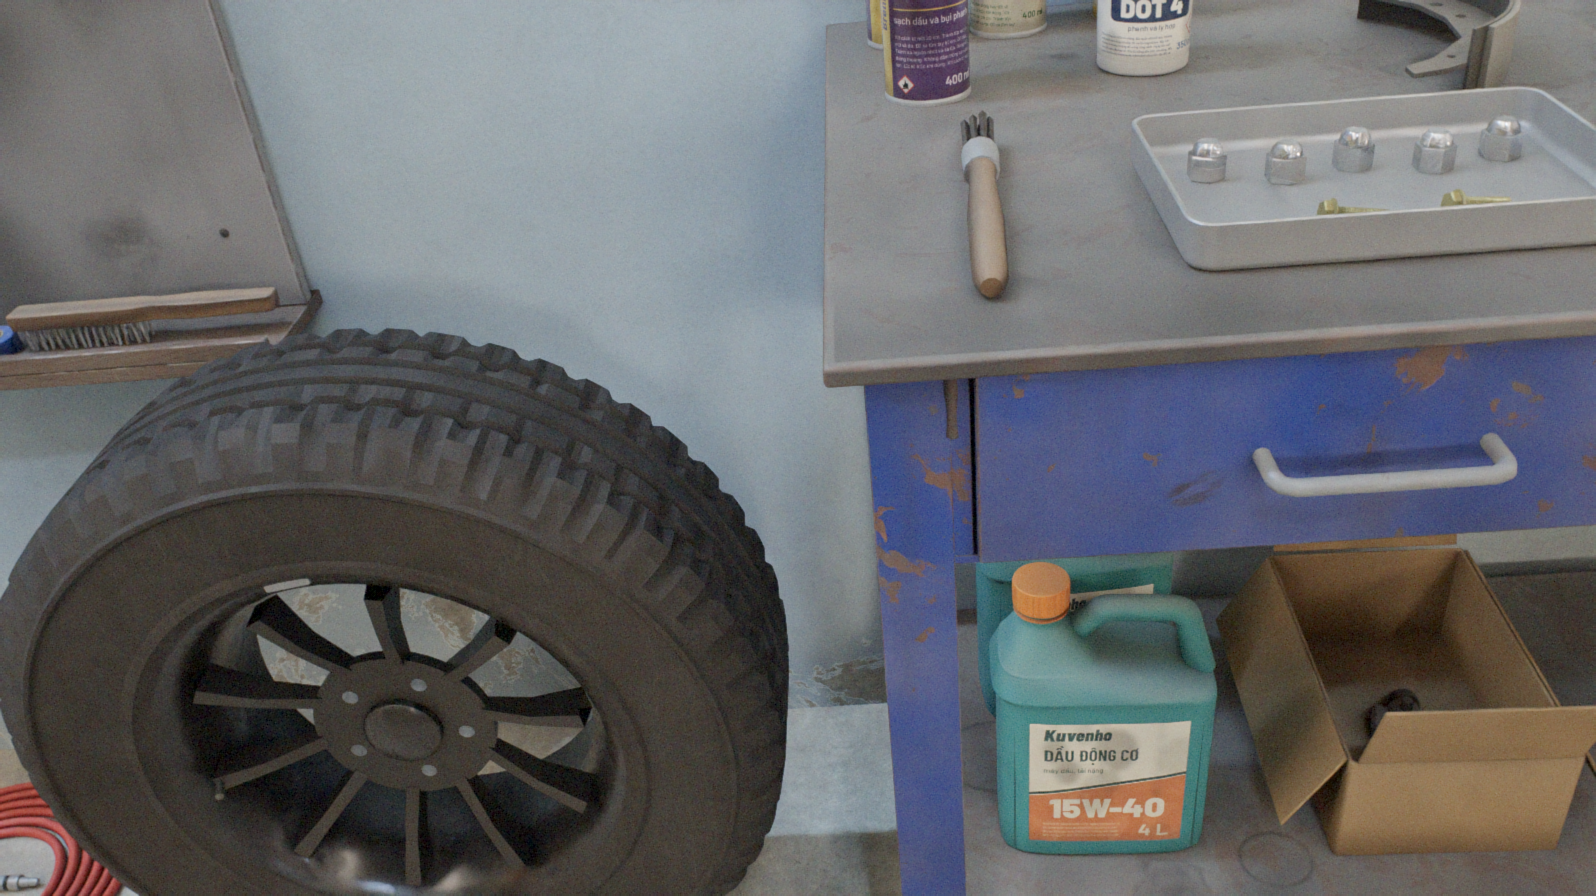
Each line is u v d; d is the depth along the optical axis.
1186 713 1.136
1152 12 0.982
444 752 1.237
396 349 1.115
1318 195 0.788
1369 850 1.207
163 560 1.042
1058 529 0.737
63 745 1.155
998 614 1.317
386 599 1.104
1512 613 1.464
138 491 1.019
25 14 1.193
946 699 0.819
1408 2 1.025
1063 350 0.666
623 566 1.045
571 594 1.053
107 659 1.106
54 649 1.095
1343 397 0.689
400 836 1.327
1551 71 0.945
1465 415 0.693
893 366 0.670
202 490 1.007
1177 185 0.819
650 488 1.095
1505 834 1.187
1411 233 0.706
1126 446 0.707
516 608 1.072
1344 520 0.731
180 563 1.046
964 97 1.005
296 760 1.228
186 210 1.296
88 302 1.304
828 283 0.754
